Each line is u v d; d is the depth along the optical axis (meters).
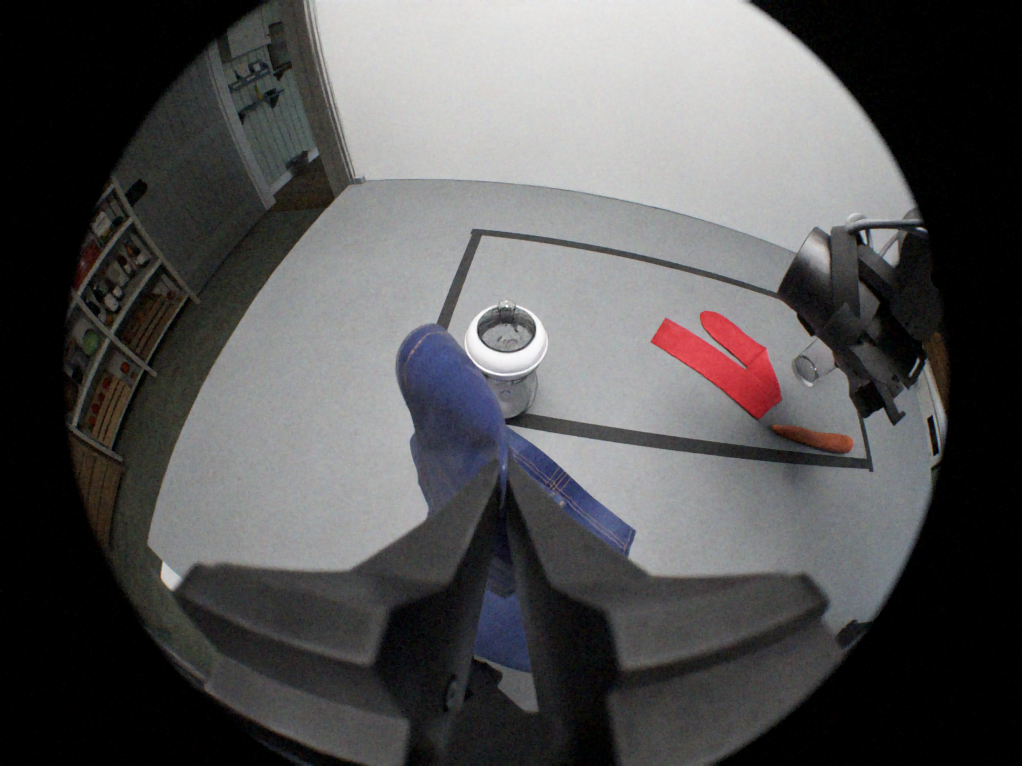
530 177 0.595
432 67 0.415
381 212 0.567
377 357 0.397
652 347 0.408
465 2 0.304
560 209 0.565
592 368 0.391
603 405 0.366
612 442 0.344
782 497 0.300
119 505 0.945
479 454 0.110
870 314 0.115
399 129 0.531
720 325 0.427
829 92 0.232
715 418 0.356
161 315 1.380
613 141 0.492
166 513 0.271
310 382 0.378
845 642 0.161
